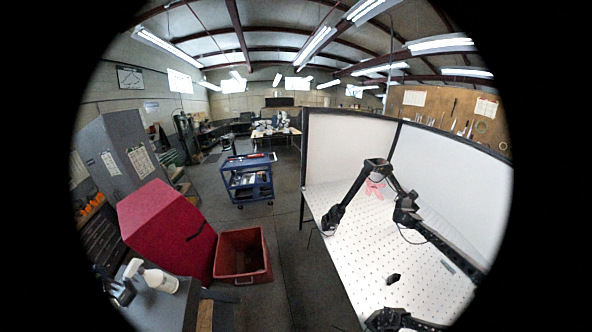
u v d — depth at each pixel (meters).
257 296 0.815
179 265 0.559
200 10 1.015
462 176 0.471
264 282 0.916
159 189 0.647
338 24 1.815
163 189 0.651
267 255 1.016
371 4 0.528
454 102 0.732
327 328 0.553
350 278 0.451
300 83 5.328
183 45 1.964
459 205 0.486
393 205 0.866
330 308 0.706
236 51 3.232
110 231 0.583
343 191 1.085
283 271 1.057
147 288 0.220
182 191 1.528
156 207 0.492
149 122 1.902
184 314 0.205
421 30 1.017
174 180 2.408
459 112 0.717
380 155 1.214
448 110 0.864
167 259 0.481
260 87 5.906
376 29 1.711
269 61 4.739
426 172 0.812
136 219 0.383
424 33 1.048
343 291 0.829
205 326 0.279
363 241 0.628
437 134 0.655
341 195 1.037
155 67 1.652
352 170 1.223
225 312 0.550
